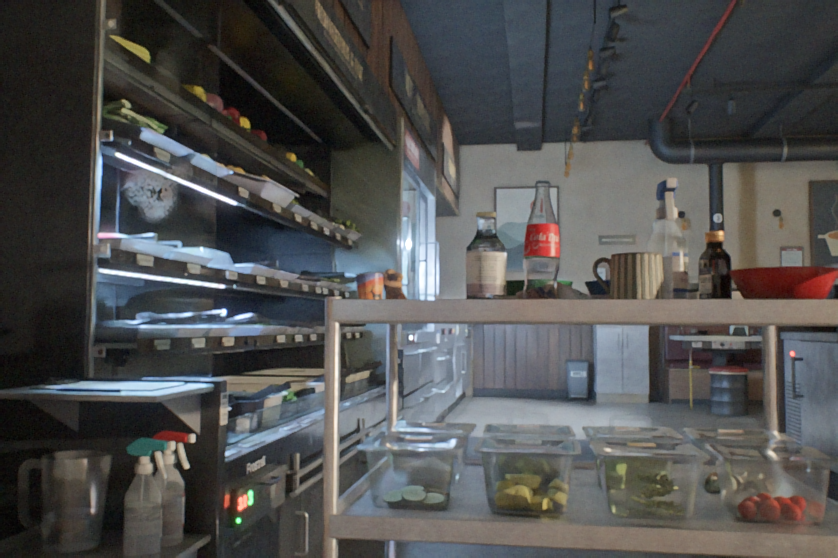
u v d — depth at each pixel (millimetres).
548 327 9018
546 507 1265
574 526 1132
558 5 5250
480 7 5290
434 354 5730
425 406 5244
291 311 4272
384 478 1545
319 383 3008
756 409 7851
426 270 5698
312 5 2654
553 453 5050
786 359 4515
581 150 9106
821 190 8665
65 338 1801
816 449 4019
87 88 1833
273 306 4279
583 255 9025
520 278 9113
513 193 9158
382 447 3615
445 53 6186
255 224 4130
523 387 9013
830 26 5589
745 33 5730
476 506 1309
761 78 6761
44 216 1828
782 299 1112
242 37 2740
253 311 4219
